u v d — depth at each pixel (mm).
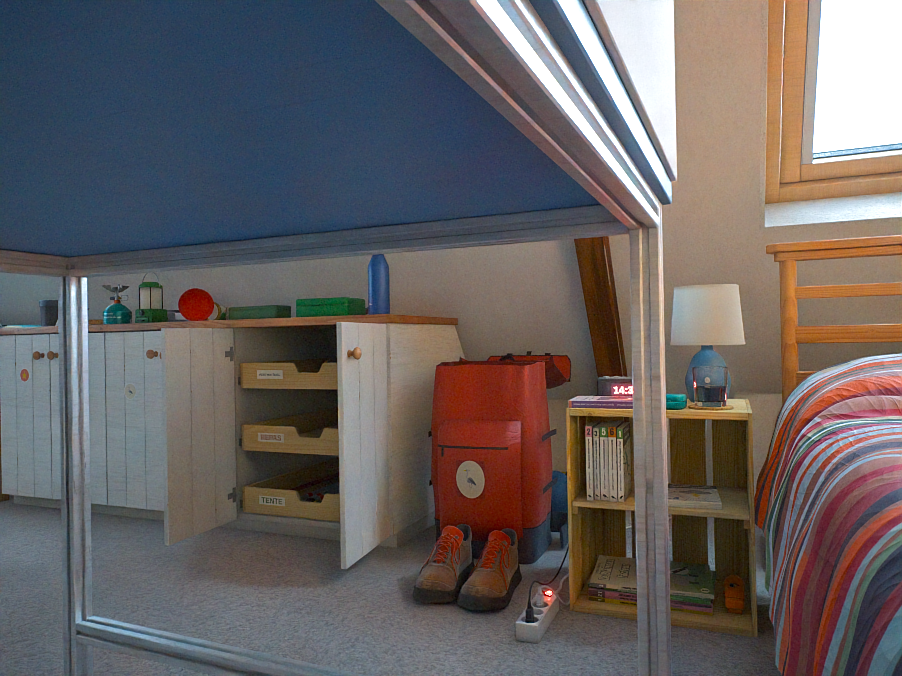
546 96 322
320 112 430
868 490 720
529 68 290
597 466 1637
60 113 424
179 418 2102
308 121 448
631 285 734
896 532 576
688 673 1320
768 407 2374
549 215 772
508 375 1980
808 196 2120
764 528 1416
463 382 2038
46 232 863
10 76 365
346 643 1479
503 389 1979
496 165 571
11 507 2802
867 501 699
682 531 1822
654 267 724
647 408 735
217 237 930
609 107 432
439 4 246
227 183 617
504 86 318
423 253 2523
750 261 2150
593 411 1605
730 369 2434
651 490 733
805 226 2026
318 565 1997
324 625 1575
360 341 1919
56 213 741
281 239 928
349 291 2760
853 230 1992
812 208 2079
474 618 1597
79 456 1122
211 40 326
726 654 1396
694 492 1632
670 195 743
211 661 992
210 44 330
